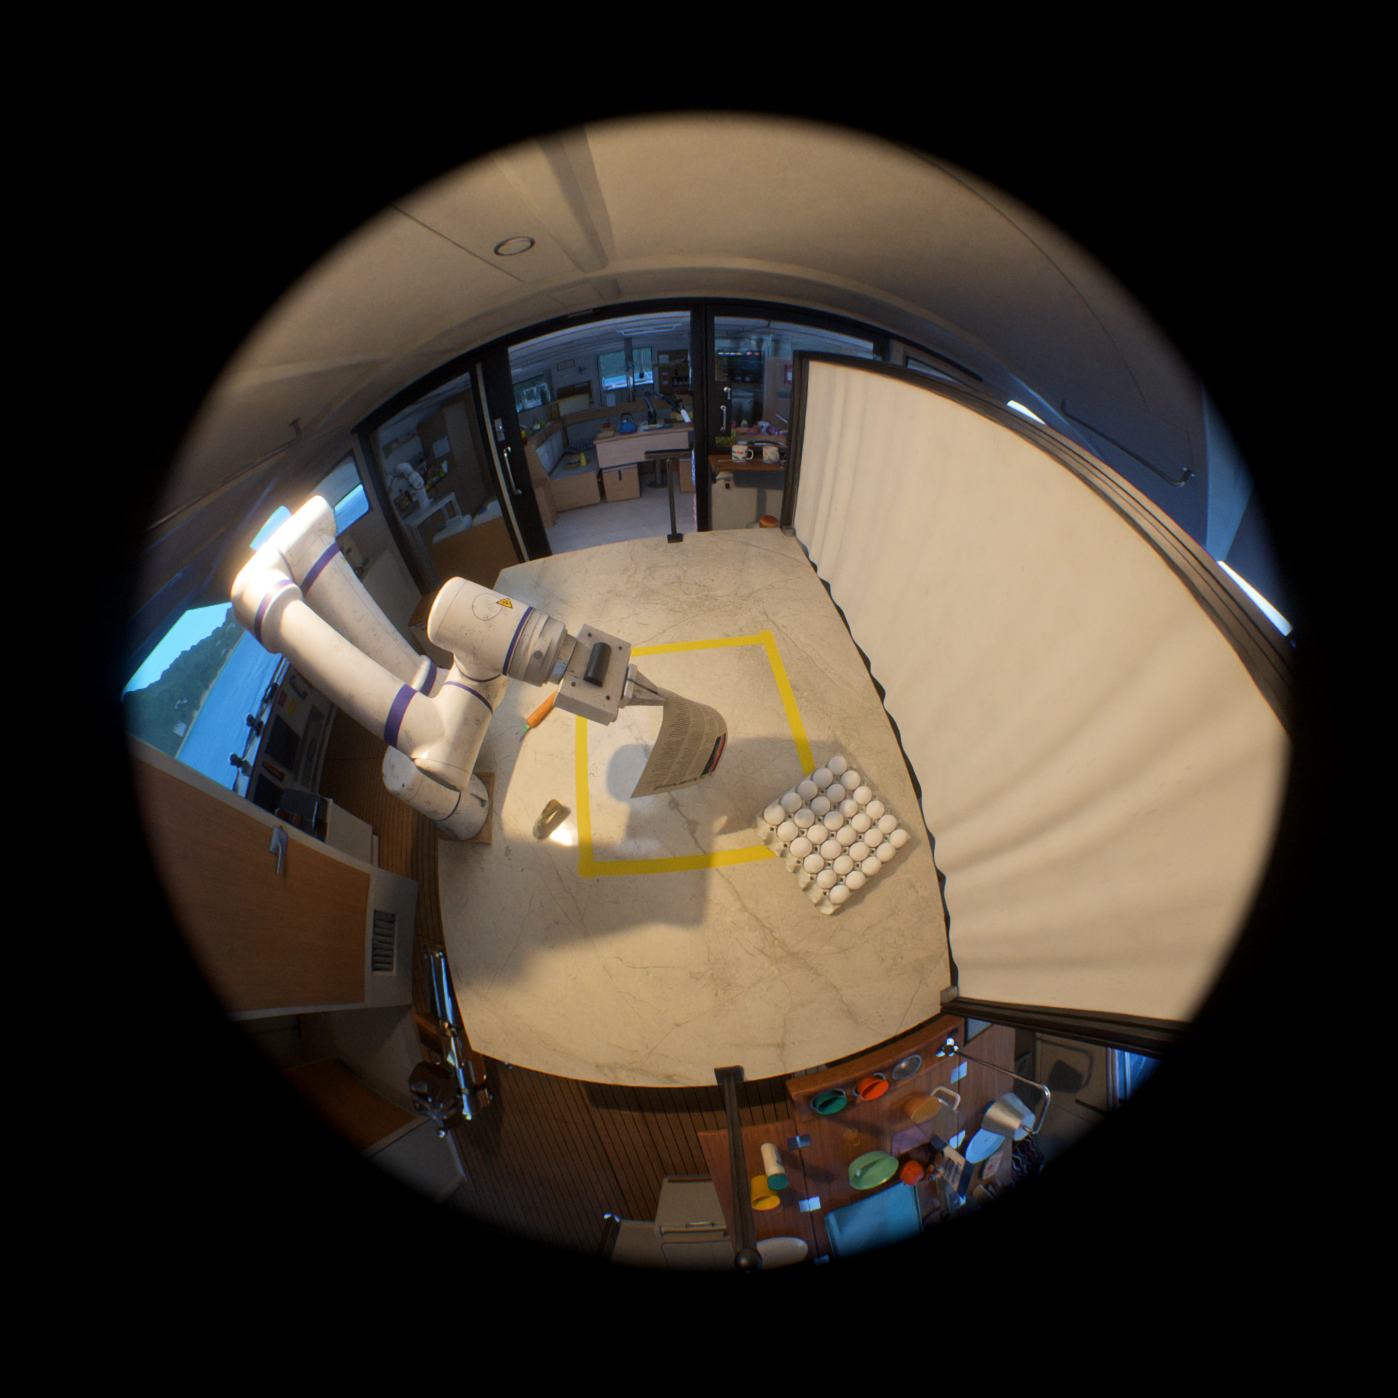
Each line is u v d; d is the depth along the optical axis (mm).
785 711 950
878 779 831
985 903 469
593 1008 506
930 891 645
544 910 648
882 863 682
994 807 510
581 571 1314
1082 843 238
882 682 985
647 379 7744
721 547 1375
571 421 3225
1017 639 434
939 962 518
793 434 1053
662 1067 407
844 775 785
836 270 308
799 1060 408
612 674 484
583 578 1287
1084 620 258
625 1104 588
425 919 1079
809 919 647
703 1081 379
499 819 771
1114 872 145
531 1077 604
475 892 647
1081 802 263
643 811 803
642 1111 564
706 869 726
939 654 687
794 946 611
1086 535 205
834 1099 296
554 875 702
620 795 824
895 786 817
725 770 860
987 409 250
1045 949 227
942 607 633
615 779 847
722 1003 533
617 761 874
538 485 2660
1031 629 393
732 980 569
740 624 1127
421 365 525
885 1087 269
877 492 771
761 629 1115
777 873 715
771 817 731
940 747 717
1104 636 216
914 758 833
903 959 549
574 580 1283
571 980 547
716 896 689
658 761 595
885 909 639
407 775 513
